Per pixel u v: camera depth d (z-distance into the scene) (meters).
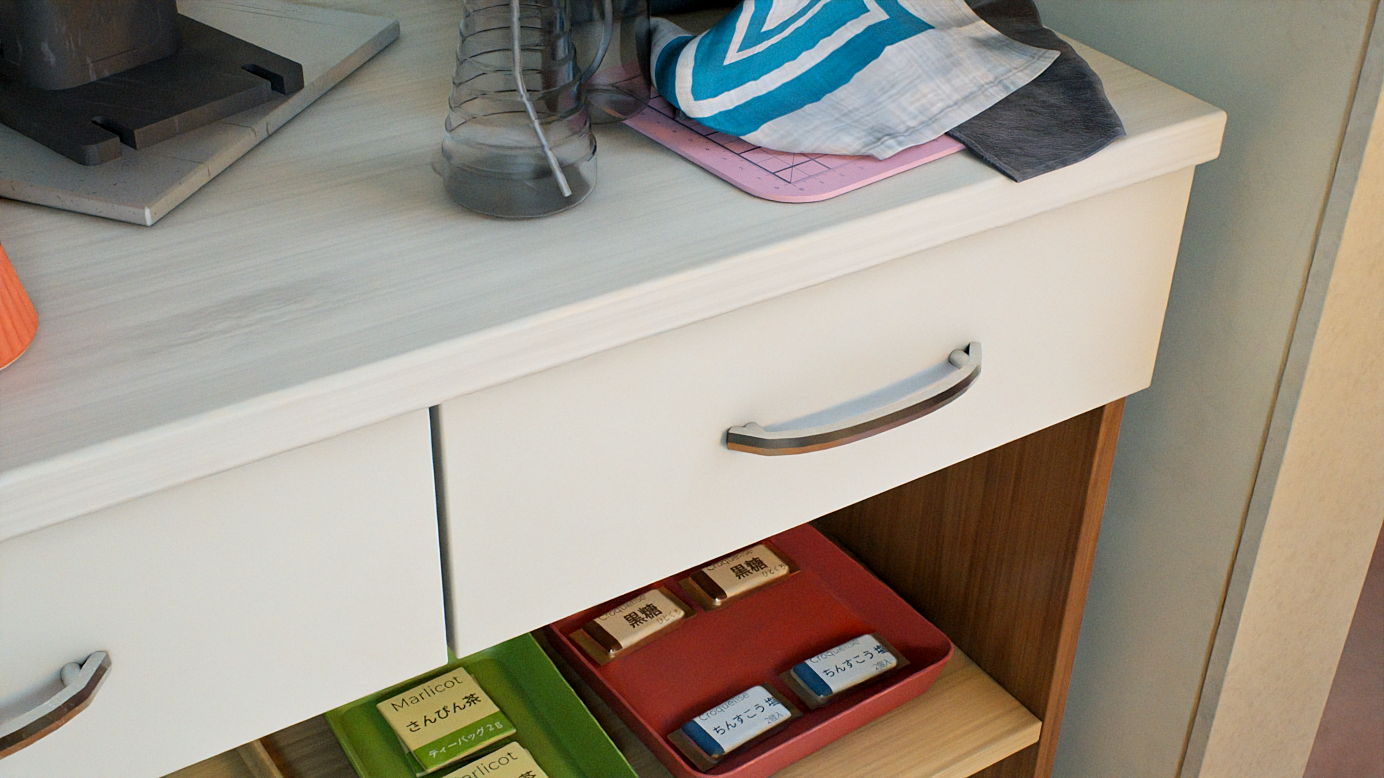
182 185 0.755
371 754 1.089
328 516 0.689
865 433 0.804
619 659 1.165
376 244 0.732
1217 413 0.996
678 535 0.812
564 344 0.698
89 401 0.626
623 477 0.772
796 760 1.092
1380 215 0.887
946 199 0.785
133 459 0.611
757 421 0.804
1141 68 0.969
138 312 0.680
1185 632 1.074
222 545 0.666
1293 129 0.890
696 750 1.087
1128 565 1.102
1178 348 1.008
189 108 0.796
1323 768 1.653
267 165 0.794
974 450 0.910
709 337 0.759
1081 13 0.997
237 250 0.725
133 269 0.709
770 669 1.164
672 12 0.970
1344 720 1.709
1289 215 0.909
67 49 0.803
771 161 0.801
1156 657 1.105
